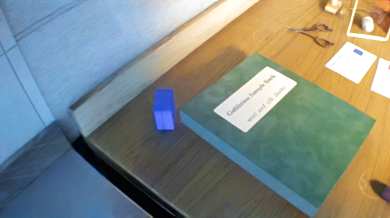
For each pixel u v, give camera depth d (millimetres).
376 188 436
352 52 669
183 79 619
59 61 430
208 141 510
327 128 480
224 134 480
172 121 516
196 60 659
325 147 455
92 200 443
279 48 682
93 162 599
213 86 553
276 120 496
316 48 681
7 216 417
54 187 457
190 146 508
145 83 595
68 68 449
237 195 445
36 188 454
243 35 718
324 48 681
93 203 439
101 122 541
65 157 497
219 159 490
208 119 501
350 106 511
